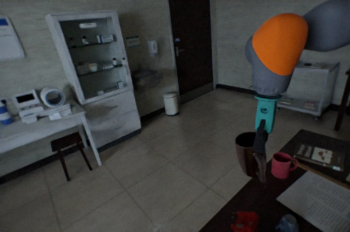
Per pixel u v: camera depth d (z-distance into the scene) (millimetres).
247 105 3459
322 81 2918
